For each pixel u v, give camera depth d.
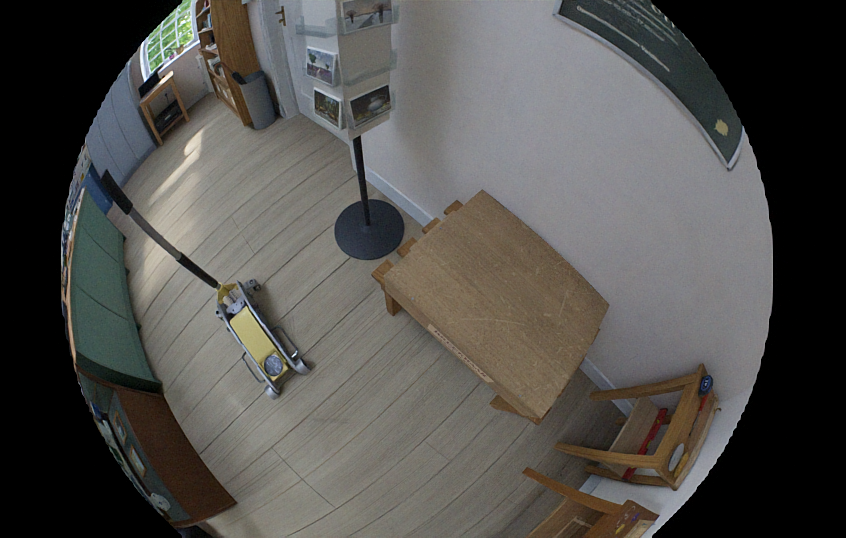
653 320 0.691
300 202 1.541
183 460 0.704
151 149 1.766
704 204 0.340
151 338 1.102
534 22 0.383
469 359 0.772
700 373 0.462
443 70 0.699
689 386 0.504
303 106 1.782
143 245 1.348
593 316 0.805
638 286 0.686
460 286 0.820
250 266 1.362
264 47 1.241
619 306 0.809
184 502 0.405
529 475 0.948
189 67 1.623
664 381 0.680
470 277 0.833
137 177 1.648
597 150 0.542
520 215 0.941
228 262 1.360
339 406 1.129
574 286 0.844
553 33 0.378
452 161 1.006
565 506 0.611
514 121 0.679
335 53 0.497
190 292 1.264
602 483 0.839
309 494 0.916
